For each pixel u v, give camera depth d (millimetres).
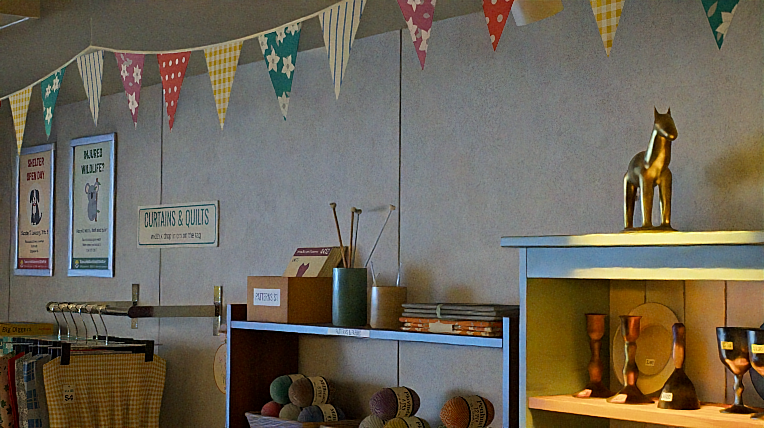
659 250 2277
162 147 4216
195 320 4018
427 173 3161
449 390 3075
